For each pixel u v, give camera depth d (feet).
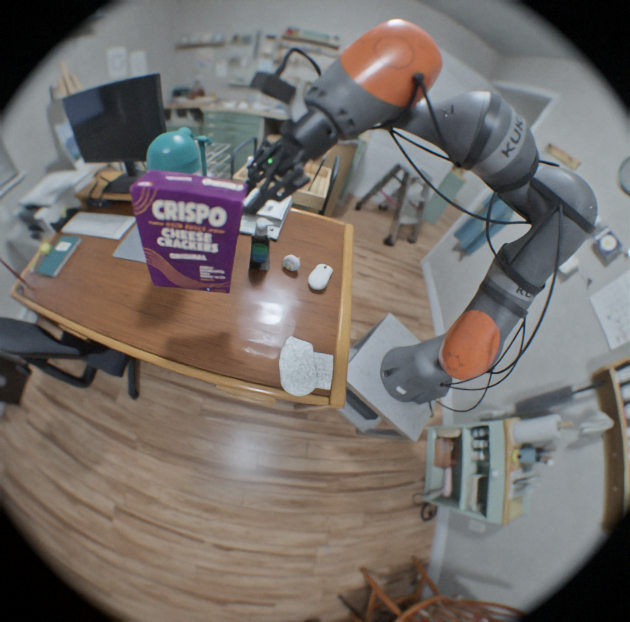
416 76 0.433
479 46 2.132
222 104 4.479
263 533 2.343
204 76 4.084
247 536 2.242
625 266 0.933
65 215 1.542
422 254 7.291
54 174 1.502
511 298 1.062
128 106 1.017
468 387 3.858
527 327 2.737
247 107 4.535
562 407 1.678
